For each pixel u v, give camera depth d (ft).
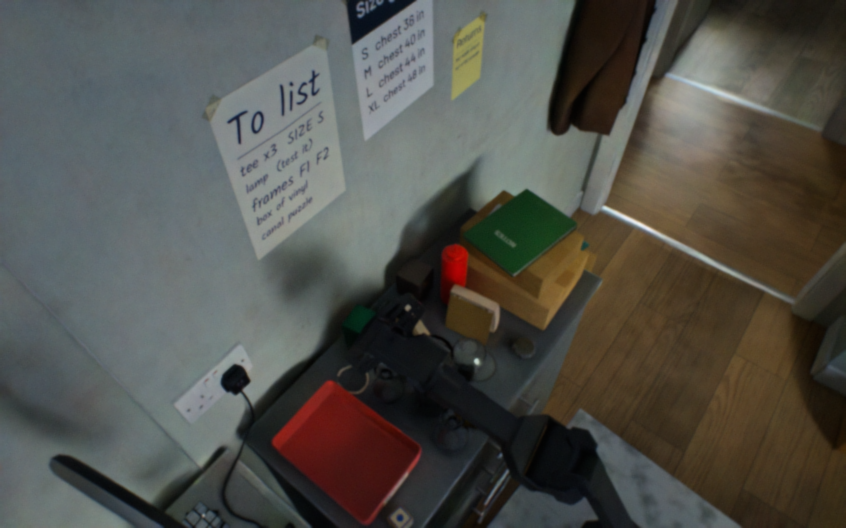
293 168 2.873
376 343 2.583
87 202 2.046
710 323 7.179
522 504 3.581
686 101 10.081
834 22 11.650
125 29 1.853
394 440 3.617
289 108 2.639
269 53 2.387
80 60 1.787
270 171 2.746
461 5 3.379
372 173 3.505
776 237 8.057
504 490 5.936
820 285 6.752
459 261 3.881
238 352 3.234
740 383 6.654
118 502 1.631
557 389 6.648
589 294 4.320
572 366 6.834
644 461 3.738
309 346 3.947
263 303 3.248
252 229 2.849
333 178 3.194
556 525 3.499
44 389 2.299
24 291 2.018
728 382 6.664
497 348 4.040
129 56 1.908
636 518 3.517
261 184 2.740
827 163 9.005
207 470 3.524
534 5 4.152
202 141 2.331
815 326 7.125
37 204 1.902
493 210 4.189
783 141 9.358
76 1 1.696
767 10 12.010
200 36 2.086
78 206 2.026
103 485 1.660
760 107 9.918
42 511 2.633
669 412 6.444
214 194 2.530
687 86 10.365
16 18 1.596
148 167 2.182
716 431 6.295
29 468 2.441
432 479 3.471
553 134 5.985
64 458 1.789
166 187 2.298
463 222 4.806
